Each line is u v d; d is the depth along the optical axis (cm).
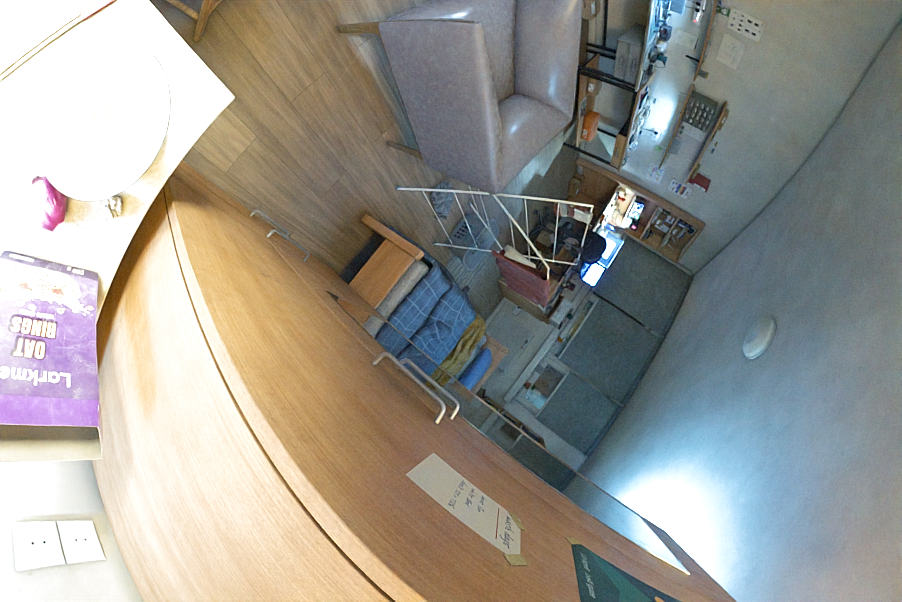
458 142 102.7
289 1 63.6
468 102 82.4
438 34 65.2
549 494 47.8
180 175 51.5
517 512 32.2
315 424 22.4
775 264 168.0
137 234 38.2
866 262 59.9
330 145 118.6
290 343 33.0
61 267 17.1
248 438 17.6
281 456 16.7
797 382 92.1
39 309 11.1
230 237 49.1
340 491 17.0
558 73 106.1
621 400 383.3
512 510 32.0
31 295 10.3
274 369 24.9
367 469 21.8
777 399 102.5
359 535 14.2
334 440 22.4
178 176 49.3
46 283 13.4
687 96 191.2
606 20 189.5
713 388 181.4
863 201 64.7
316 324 47.9
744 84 149.8
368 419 30.9
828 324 82.7
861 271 63.3
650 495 166.7
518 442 75.6
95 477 23.7
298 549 14.1
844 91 67.7
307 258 112.3
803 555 31.2
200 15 36.4
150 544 16.1
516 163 117.1
